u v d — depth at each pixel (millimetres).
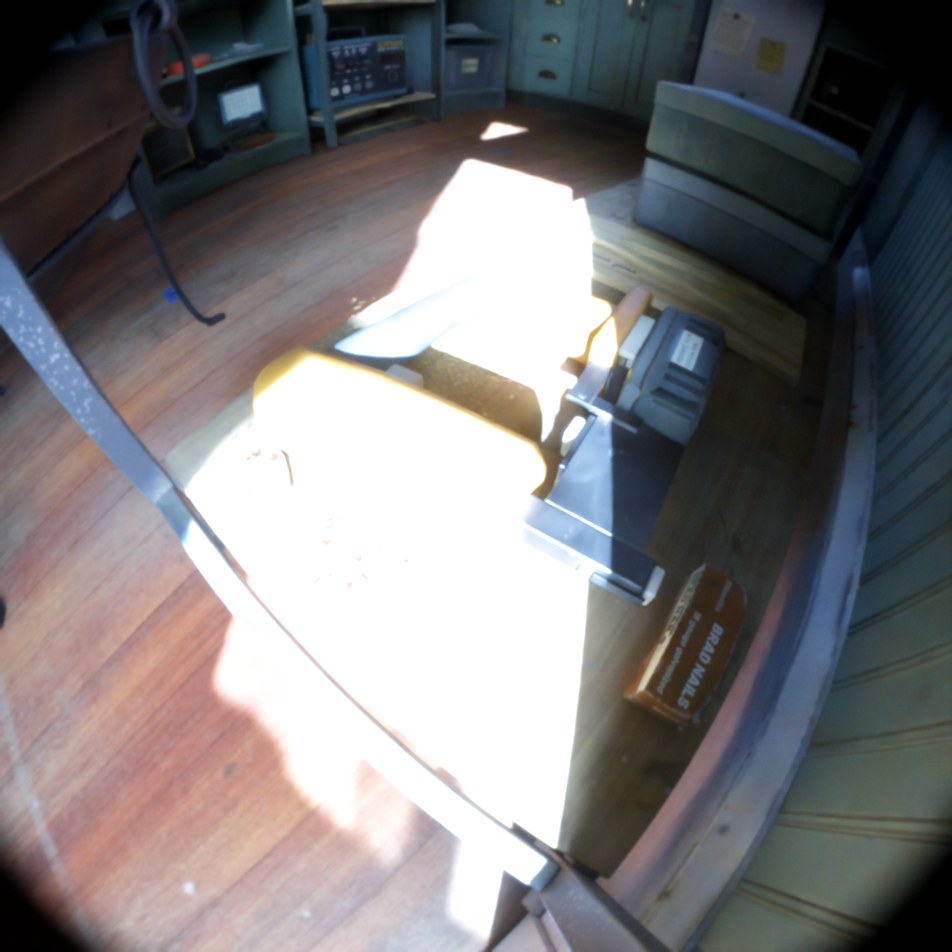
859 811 113
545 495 325
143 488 313
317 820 302
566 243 518
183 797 295
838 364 498
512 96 1756
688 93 391
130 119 255
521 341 418
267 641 274
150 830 269
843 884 90
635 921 128
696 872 161
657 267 478
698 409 273
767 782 181
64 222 253
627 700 245
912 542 193
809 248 430
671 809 241
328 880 271
